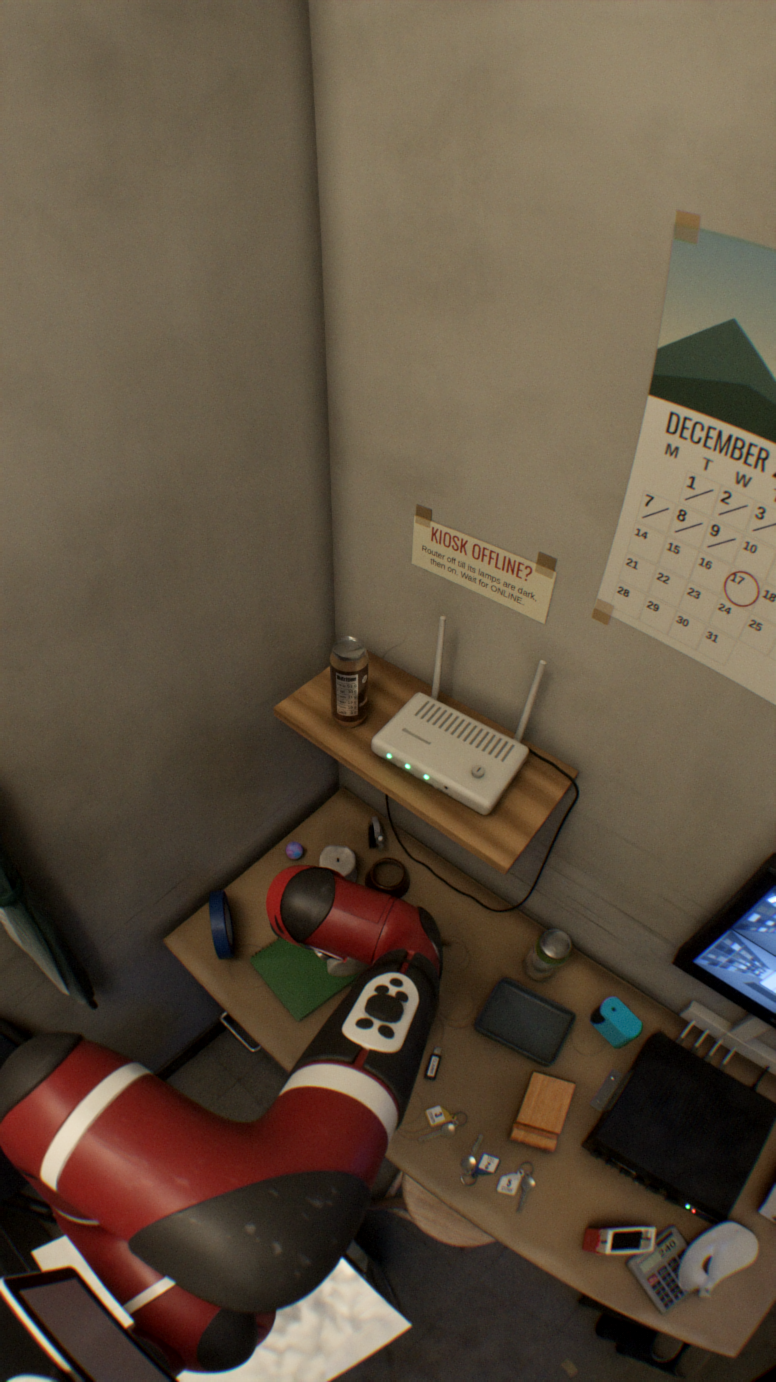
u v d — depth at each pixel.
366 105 0.440
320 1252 0.206
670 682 0.587
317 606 0.945
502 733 0.821
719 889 0.651
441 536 0.734
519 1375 0.655
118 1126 0.241
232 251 0.529
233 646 0.839
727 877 0.633
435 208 0.480
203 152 0.436
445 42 0.338
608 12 0.226
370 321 0.625
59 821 0.729
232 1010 0.916
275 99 0.442
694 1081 0.681
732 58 0.190
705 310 0.362
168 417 0.586
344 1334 0.495
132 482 0.594
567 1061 0.796
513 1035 0.844
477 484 0.652
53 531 0.551
